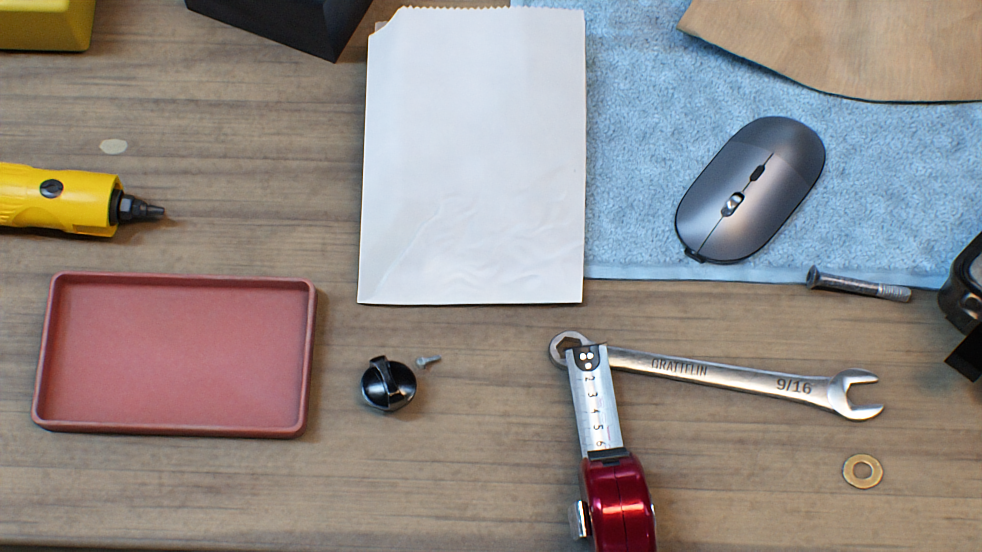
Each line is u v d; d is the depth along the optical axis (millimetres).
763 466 988
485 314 1026
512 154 1029
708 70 1076
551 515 981
